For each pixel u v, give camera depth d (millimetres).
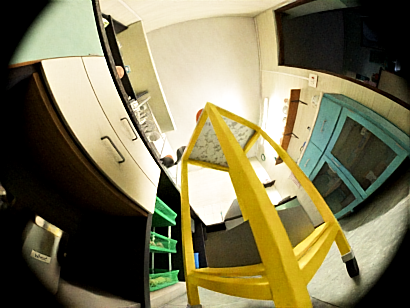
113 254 291
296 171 367
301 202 1595
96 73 249
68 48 104
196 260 975
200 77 1996
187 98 2224
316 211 1197
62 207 298
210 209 2522
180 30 1370
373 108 308
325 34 1180
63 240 108
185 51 1642
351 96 507
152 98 1584
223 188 2914
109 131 327
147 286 214
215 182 3108
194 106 2354
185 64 1798
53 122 125
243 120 566
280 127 1957
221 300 257
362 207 401
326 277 113
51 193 254
